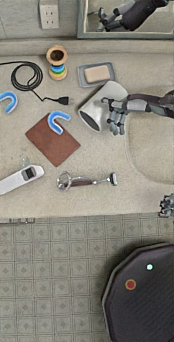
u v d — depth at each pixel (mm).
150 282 1313
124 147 874
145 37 852
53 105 888
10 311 1497
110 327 1272
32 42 845
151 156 1016
